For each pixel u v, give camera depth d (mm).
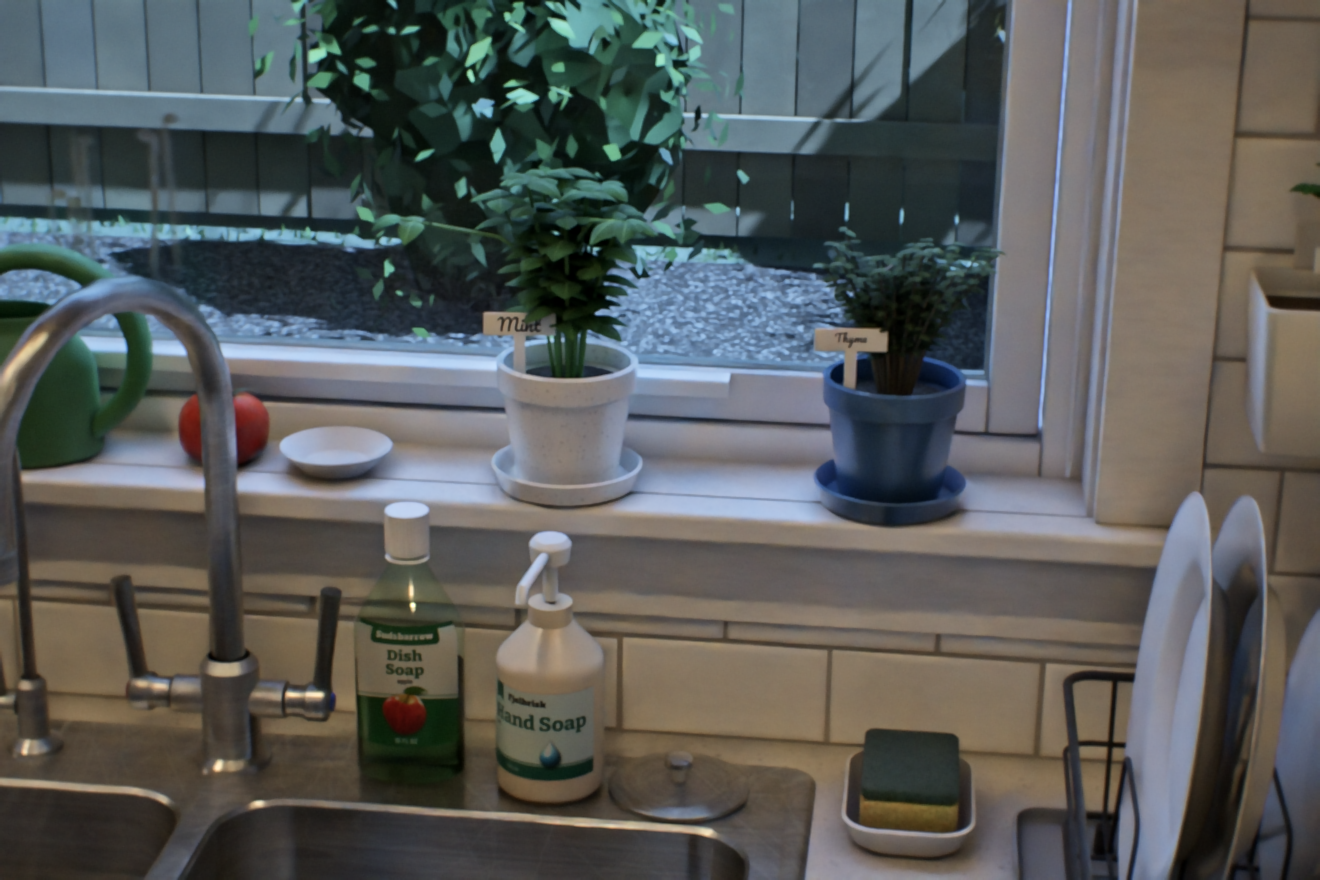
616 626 1778
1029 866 1619
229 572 1691
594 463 1721
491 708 1812
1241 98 1601
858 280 1664
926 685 1766
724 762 1744
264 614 1810
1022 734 1770
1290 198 1619
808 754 1776
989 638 1748
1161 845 1485
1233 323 1651
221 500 1672
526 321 1697
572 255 1700
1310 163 1610
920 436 1677
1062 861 1626
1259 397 1570
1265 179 1617
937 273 1668
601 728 1695
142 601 1816
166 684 1729
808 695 1779
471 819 1682
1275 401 1558
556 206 1703
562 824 1676
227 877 1681
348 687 1820
